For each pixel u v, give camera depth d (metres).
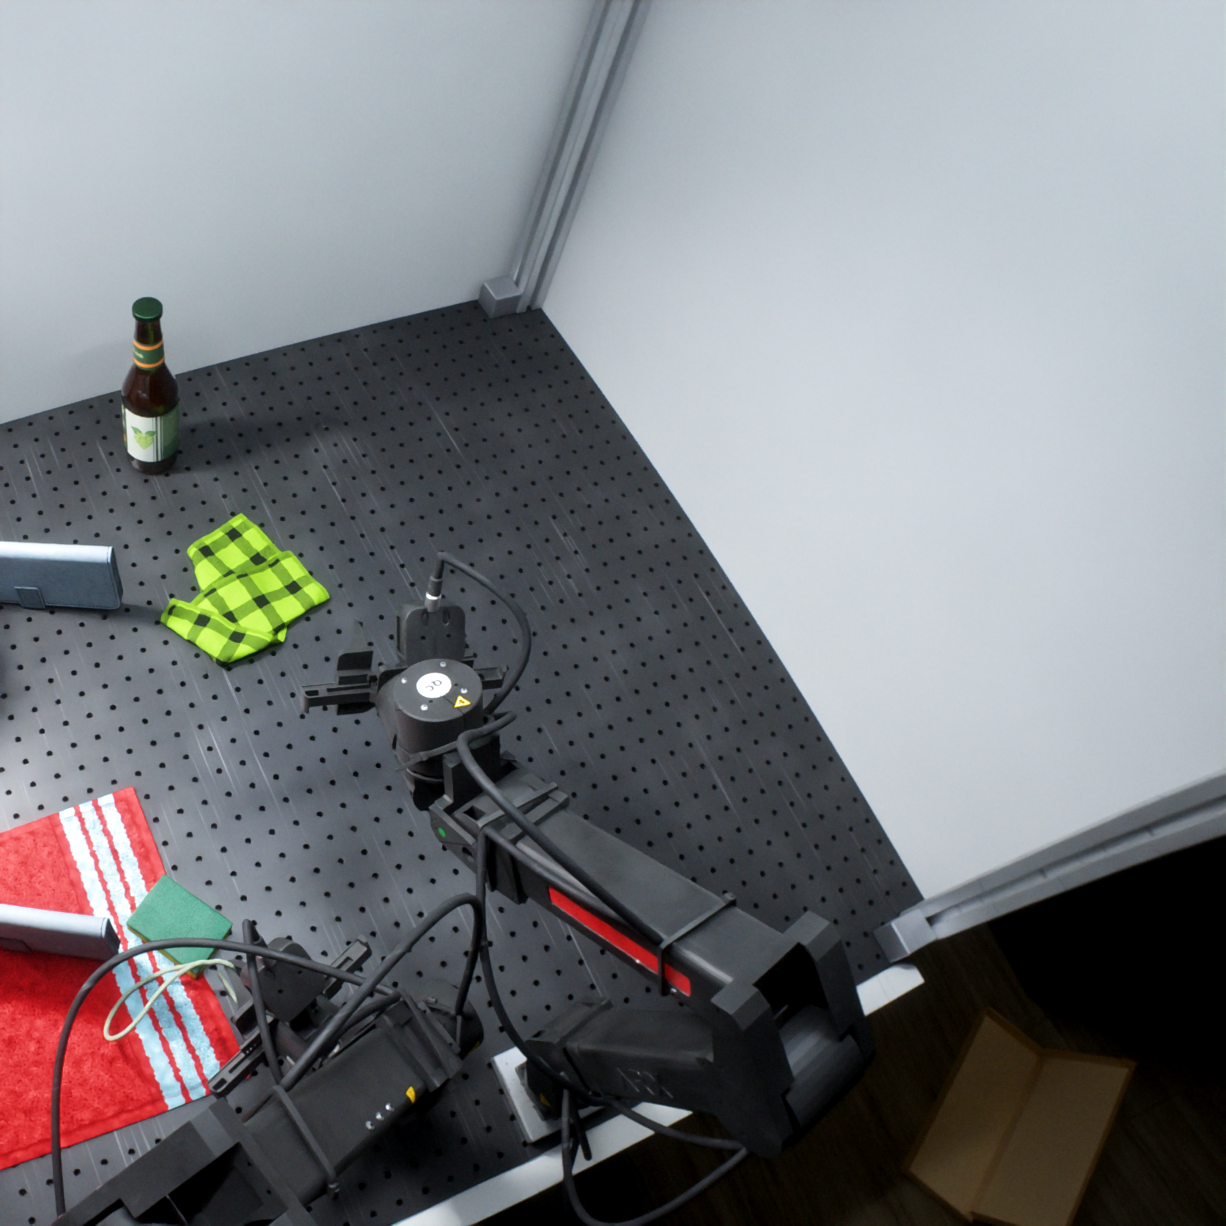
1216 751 0.684
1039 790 0.835
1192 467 0.645
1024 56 0.661
